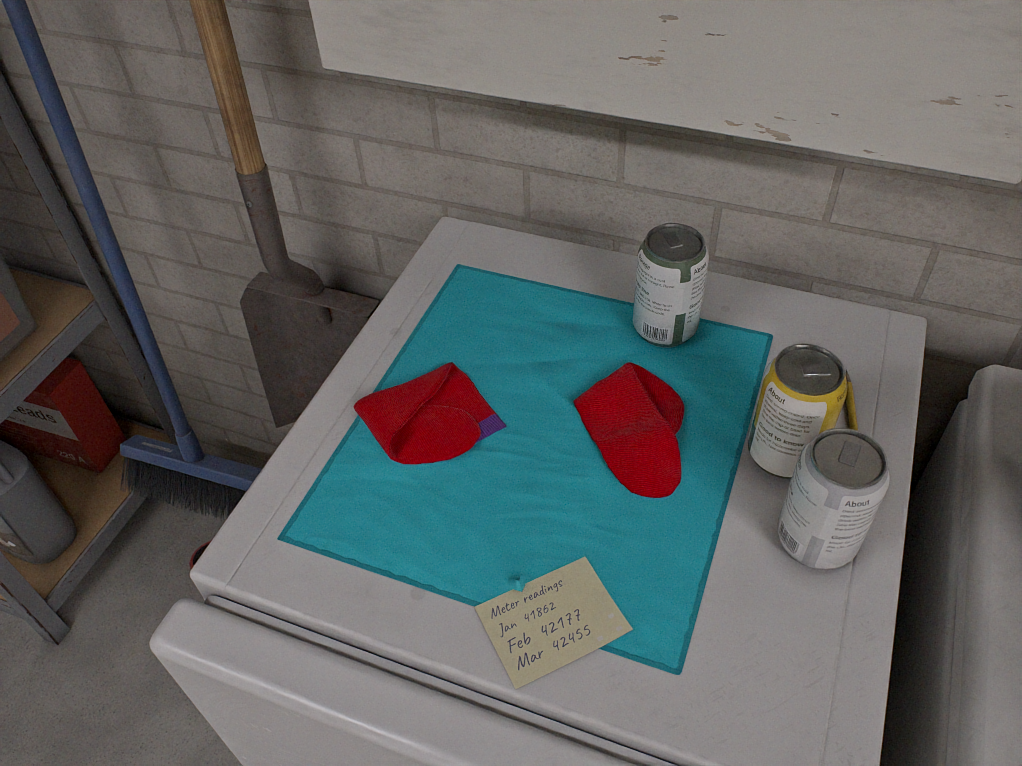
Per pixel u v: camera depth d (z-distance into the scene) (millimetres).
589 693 638
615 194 987
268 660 669
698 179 933
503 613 682
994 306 909
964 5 531
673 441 769
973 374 980
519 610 683
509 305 923
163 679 1550
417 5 671
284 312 1316
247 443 1752
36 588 1571
